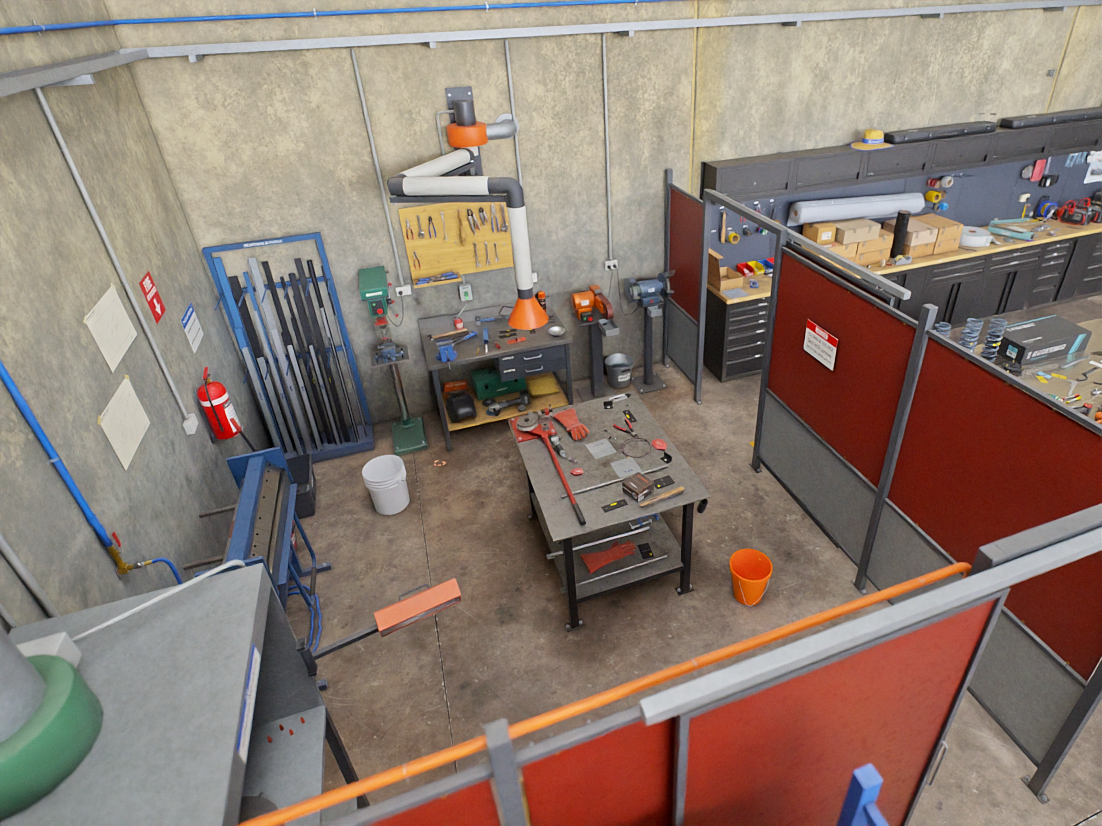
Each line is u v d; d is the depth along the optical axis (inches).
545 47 189.98
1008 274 275.06
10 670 59.57
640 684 59.52
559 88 196.89
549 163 206.88
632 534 165.34
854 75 229.67
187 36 160.25
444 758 54.39
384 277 194.65
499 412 218.27
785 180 228.21
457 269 212.18
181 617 79.53
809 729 68.74
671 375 252.37
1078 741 126.61
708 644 148.10
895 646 66.37
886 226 263.42
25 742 59.27
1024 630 113.87
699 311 216.64
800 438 173.17
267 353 197.37
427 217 200.78
